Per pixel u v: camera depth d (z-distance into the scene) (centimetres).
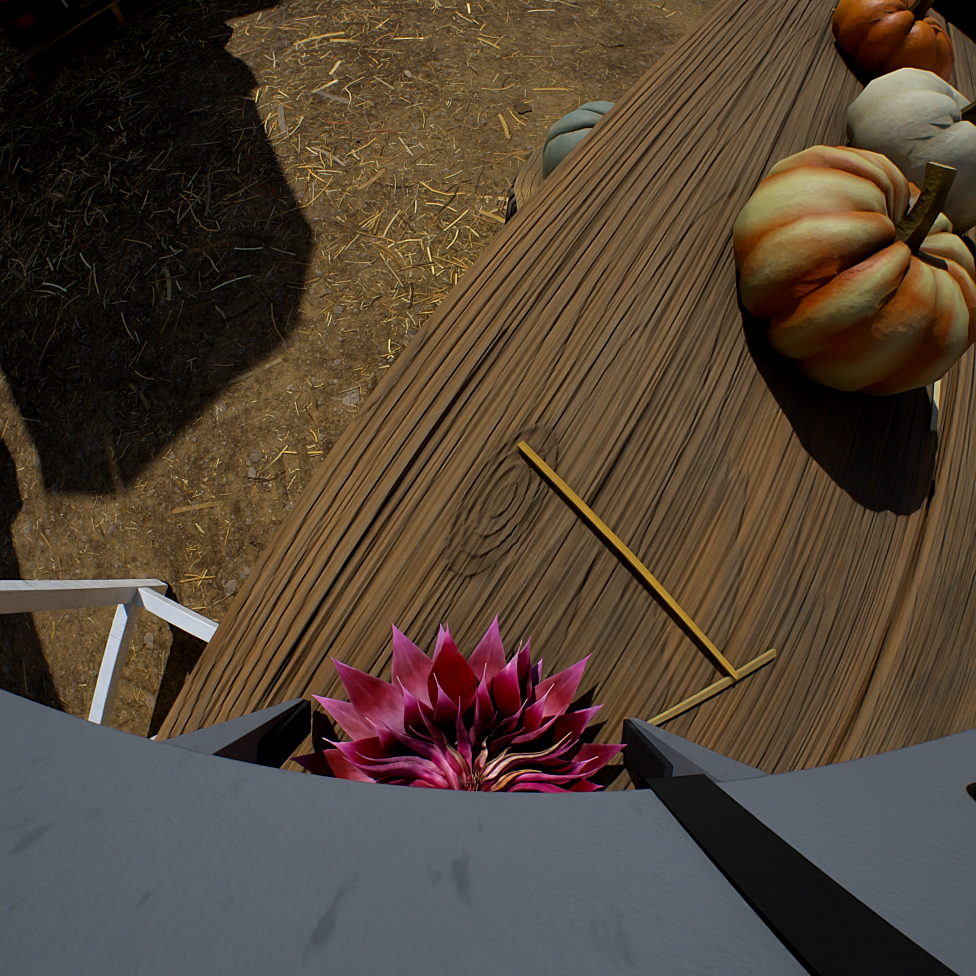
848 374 12.8
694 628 13.2
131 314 107.0
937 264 10.7
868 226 10.3
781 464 14.7
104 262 109.4
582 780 10.5
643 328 15.2
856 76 20.5
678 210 16.4
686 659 13.4
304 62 127.8
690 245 16.1
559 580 13.6
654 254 15.9
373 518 13.6
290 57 128.2
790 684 13.4
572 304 15.2
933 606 14.3
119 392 103.1
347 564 13.3
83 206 112.7
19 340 103.5
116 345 105.2
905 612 14.2
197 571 97.3
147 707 90.4
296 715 10.8
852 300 11.0
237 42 129.7
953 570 14.6
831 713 13.3
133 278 109.0
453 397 14.3
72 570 94.3
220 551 98.5
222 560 98.2
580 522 13.9
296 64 127.5
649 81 17.9
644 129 17.2
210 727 8.2
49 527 95.5
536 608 13.4
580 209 16.0
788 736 13.1
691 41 19.1
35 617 91.1
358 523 13.5
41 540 94.7
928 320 10.3
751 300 14.1
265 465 102.7
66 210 112.2
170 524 98.6
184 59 127.2
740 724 13.1
